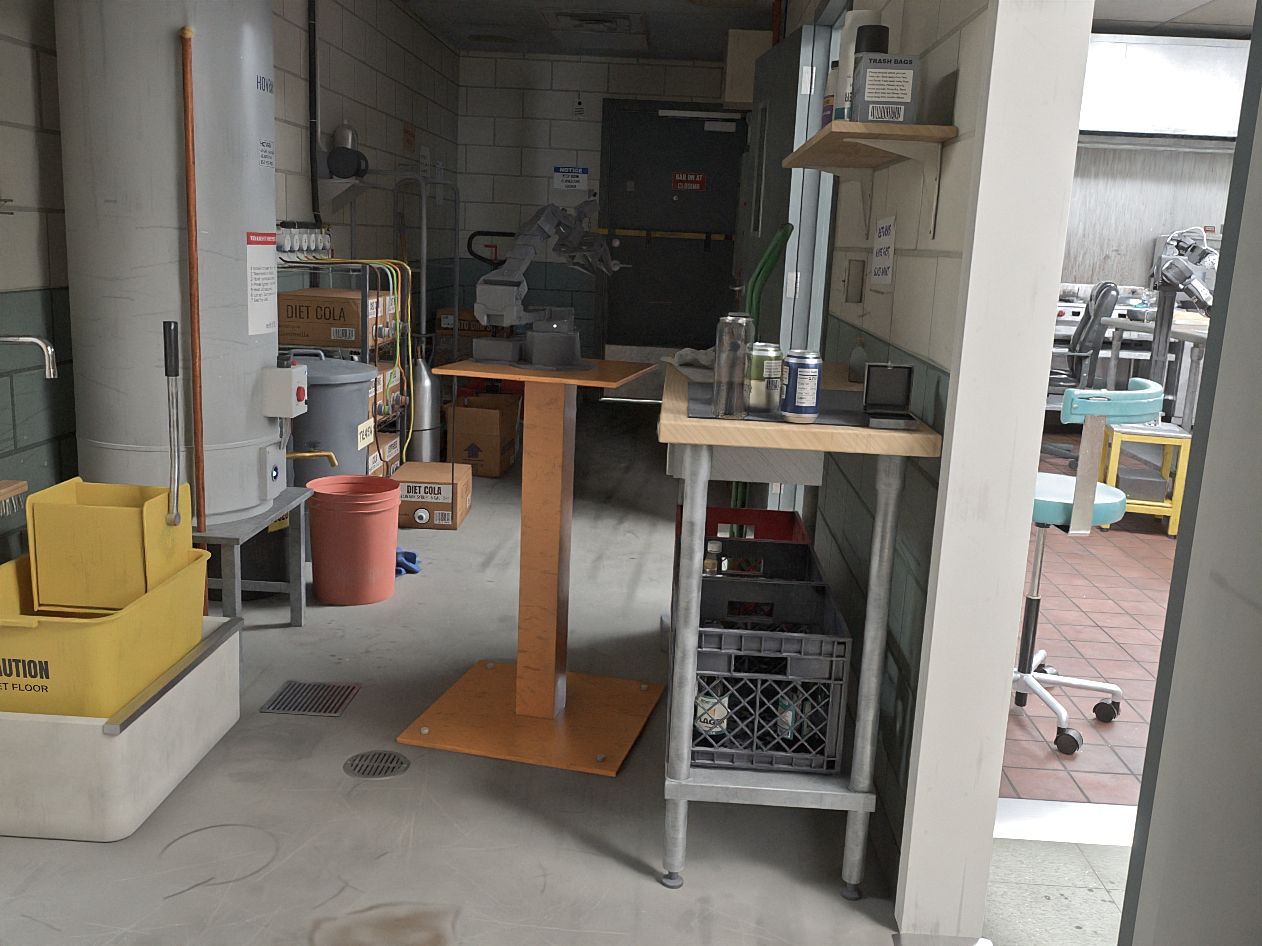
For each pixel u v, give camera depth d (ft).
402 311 16.470
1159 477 16.778
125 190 8.827
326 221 17.059
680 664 6.696
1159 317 16.442
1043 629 12.199
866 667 6.669
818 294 14.693
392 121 20.547
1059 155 5.726
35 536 8.027
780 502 15.260
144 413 9.180
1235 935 1.837
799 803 6.819
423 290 17.770
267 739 8.724
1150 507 16.482
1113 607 13.096
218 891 6.725
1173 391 24.751
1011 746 9.247
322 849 7.230
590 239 8.554
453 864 7.133
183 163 8.879
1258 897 1.773
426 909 6.648
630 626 11.660
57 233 9.742
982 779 6.411
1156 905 2.134
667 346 27.453
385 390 15.803
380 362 18.038
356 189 17.215
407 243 22.142
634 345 27.478
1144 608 13.115
